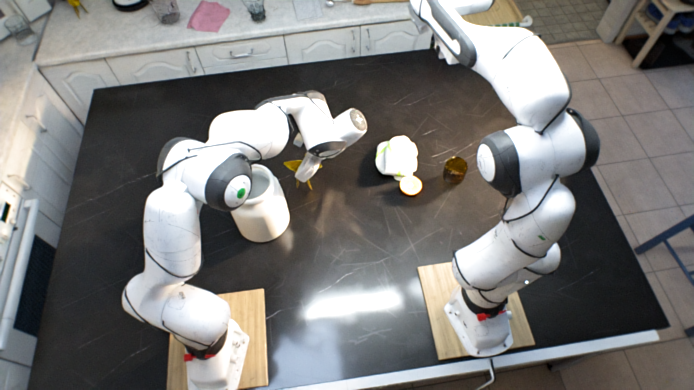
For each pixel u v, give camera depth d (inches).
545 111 28.34
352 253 55.88
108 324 51.90
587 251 55.05
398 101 69.28
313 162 51.83
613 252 54.87
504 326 47.12
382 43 81.38
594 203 58.65
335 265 55.09
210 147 34.86
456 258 39.47
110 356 49.93
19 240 63.99
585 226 56.89
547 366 77.70
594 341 49.38
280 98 42.07
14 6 71.61
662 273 86.07
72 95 80.46
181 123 68.20
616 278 53.07
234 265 55.47
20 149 67.17
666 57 117.89
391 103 69.10
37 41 74.43
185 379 48.00
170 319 36.68
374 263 55.08
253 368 48.44
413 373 48.24
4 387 56.98
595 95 111.38
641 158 100.73
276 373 48.54
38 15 76.96
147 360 49.61
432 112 67.88
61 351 50.35
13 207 63.81
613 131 105.10
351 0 77.38
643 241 89.78
